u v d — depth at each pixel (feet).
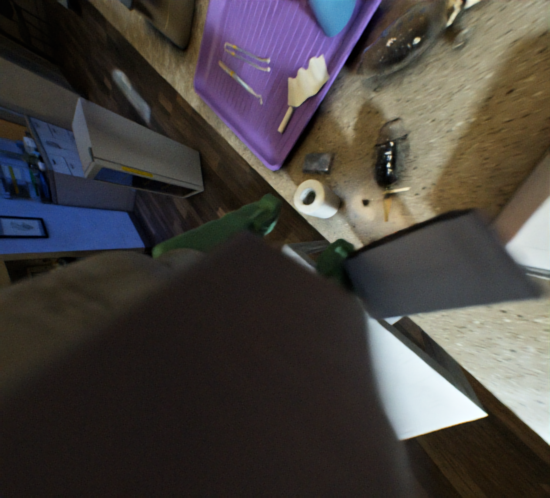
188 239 0.224
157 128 8.043
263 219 0.350
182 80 1.501
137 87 8.591
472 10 0.578
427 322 0.709
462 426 2.982
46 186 8.596
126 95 9.461
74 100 13.120
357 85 0.760
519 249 0.454
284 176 1.022
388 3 0.685
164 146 5.420
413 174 0.680
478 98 0.579
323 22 0.738
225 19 1.135
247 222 0.321
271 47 0.969
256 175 4.926
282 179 1.033
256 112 1.077
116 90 10.125
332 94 0.820
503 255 0.182
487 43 0.565
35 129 9.523
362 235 0.807
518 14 0.537
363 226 0.800
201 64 1.255
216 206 6.222
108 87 10.743
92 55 11.368
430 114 0.640
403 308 0.237
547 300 0.549
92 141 4.211
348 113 0.789
